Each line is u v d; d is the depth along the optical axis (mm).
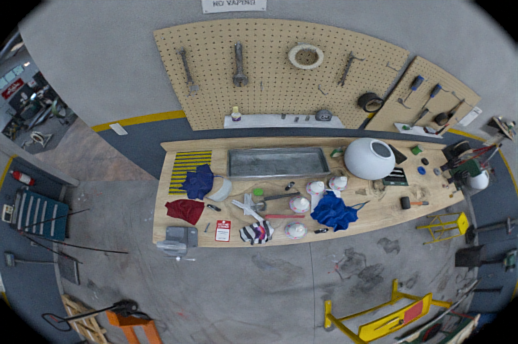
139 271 1223
